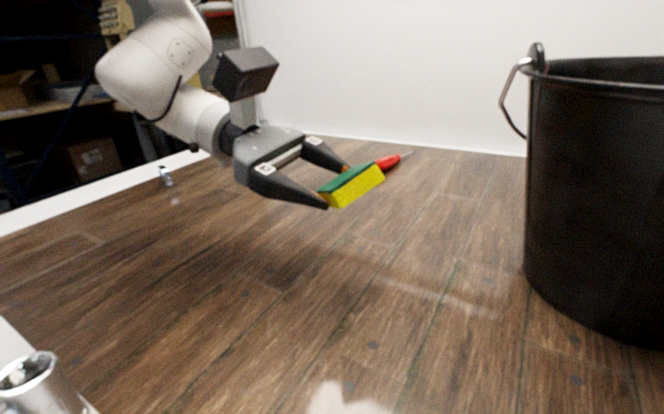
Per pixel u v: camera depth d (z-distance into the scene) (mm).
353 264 498
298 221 625
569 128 305
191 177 867
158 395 329
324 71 1095
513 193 676
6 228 671
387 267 487
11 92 2594
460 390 316
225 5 1773
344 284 460
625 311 331
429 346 361
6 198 2815
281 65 1174
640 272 304
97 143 3207
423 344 364
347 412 303
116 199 768
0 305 463
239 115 404
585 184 308
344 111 1117
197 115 417
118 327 413
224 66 354
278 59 1170
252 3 1132
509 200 650
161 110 405
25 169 2748
